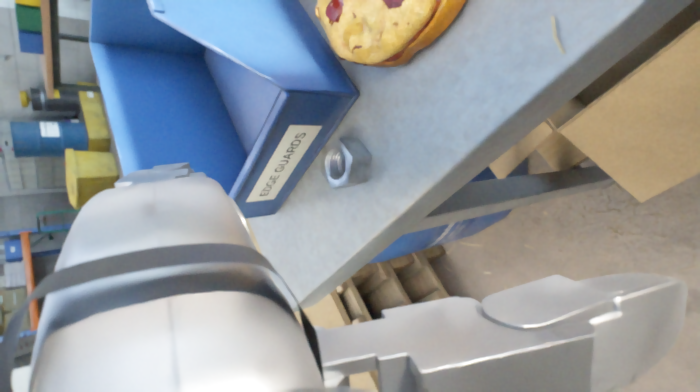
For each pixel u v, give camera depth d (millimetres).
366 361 68
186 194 85
